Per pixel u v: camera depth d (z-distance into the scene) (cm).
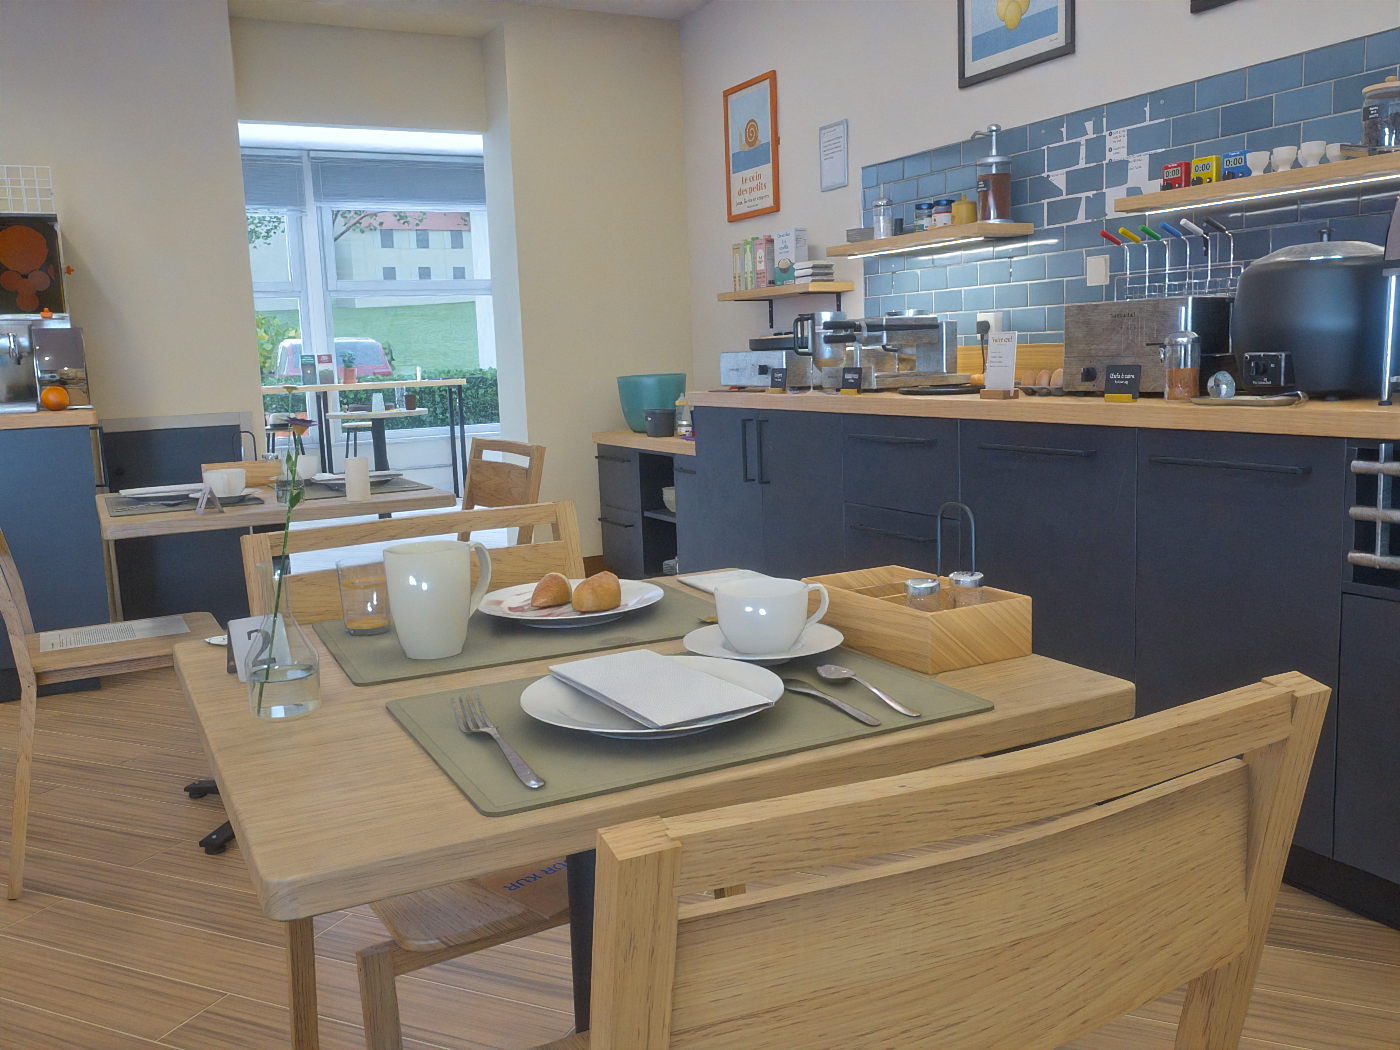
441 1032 187.8
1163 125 315.9
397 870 71.9
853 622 115.2
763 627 107.4
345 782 84.3
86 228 444.9
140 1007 198.7
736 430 387.6
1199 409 225.1
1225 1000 77.4
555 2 511.4
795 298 483.1
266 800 81.4
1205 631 231.6
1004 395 277.2
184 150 457.3
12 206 429.8
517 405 541.2
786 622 107.8
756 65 491.8
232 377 473.7
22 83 430.8
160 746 336.4
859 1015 60.4
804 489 354.7
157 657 254.3
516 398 541.5
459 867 73.7
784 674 106.3
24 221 419.4
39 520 383.4
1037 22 350.9
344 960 211.6
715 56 520.6
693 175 548.9
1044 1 347.7
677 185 554.1
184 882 246.5
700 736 90.1
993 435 279.5
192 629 271.4
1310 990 190.0
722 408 394.5
